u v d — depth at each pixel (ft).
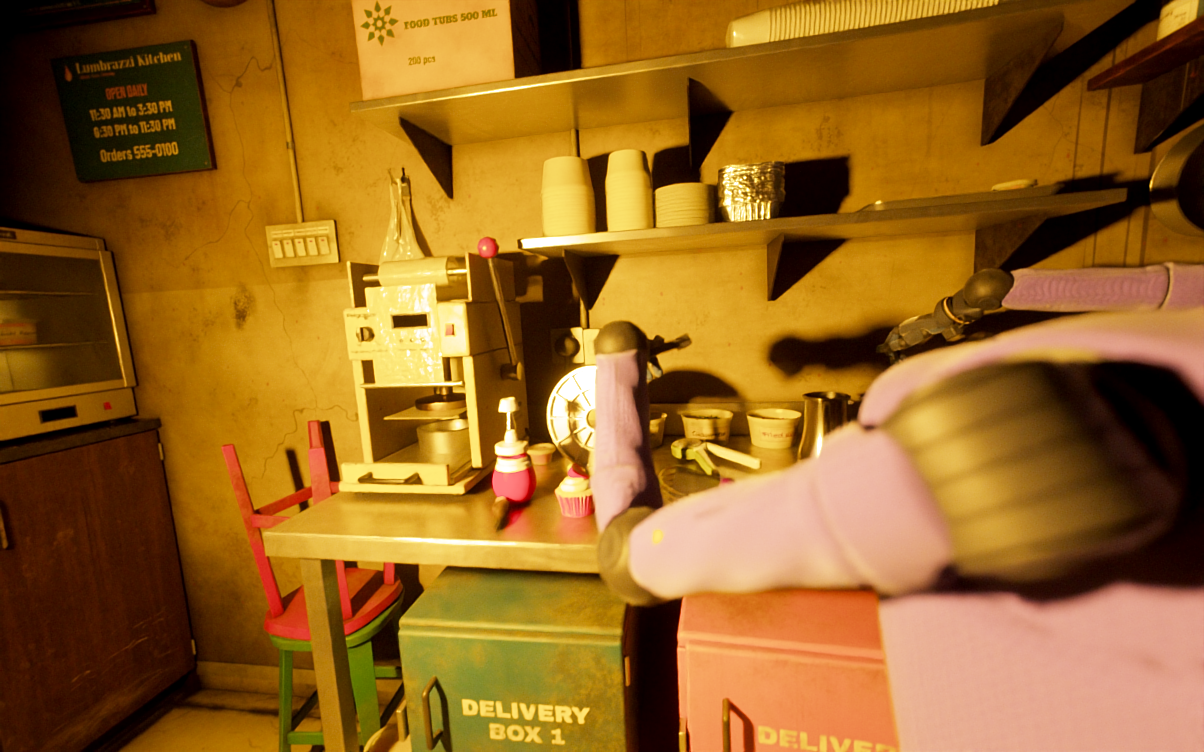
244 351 4.929
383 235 4.490
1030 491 0.792
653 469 1.896
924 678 1.290
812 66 3.138
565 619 2.891
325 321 4.718
